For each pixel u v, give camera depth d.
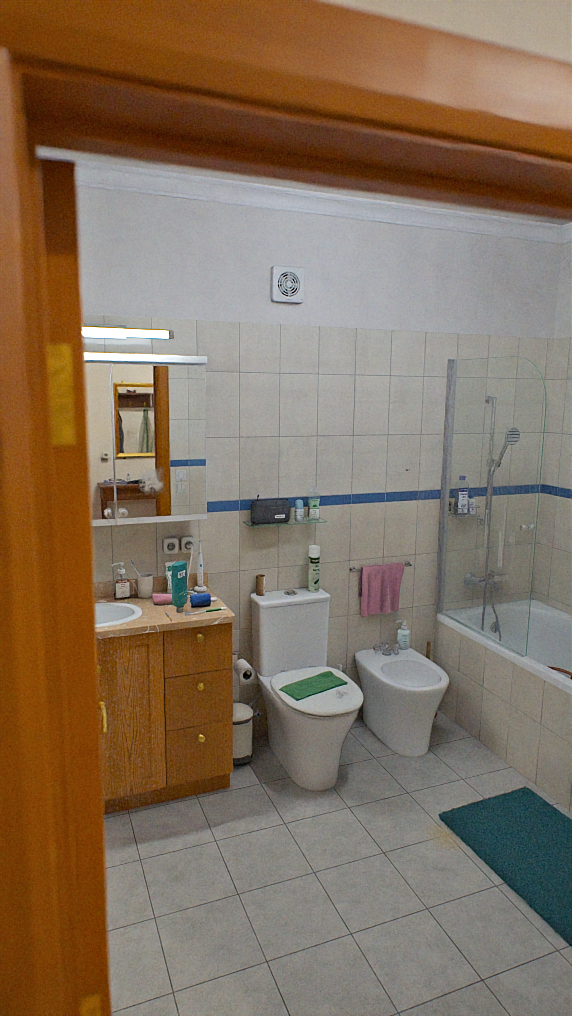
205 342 2.954
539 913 2.245
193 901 2.299
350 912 2.258
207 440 3.033
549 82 0.589
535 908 2.273
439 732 3.463
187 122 0.535
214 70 0.485
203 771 2.844
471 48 0.555
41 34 0.440
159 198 2.787
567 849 2.547
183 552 3.036
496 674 3.221
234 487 3.121
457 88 0.557
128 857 2.511
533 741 3.003
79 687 0.701
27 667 0.507
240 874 2.430
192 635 2.719
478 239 3.400
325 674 3.056
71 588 0.680
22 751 0.513
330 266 3.123
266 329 3.050
